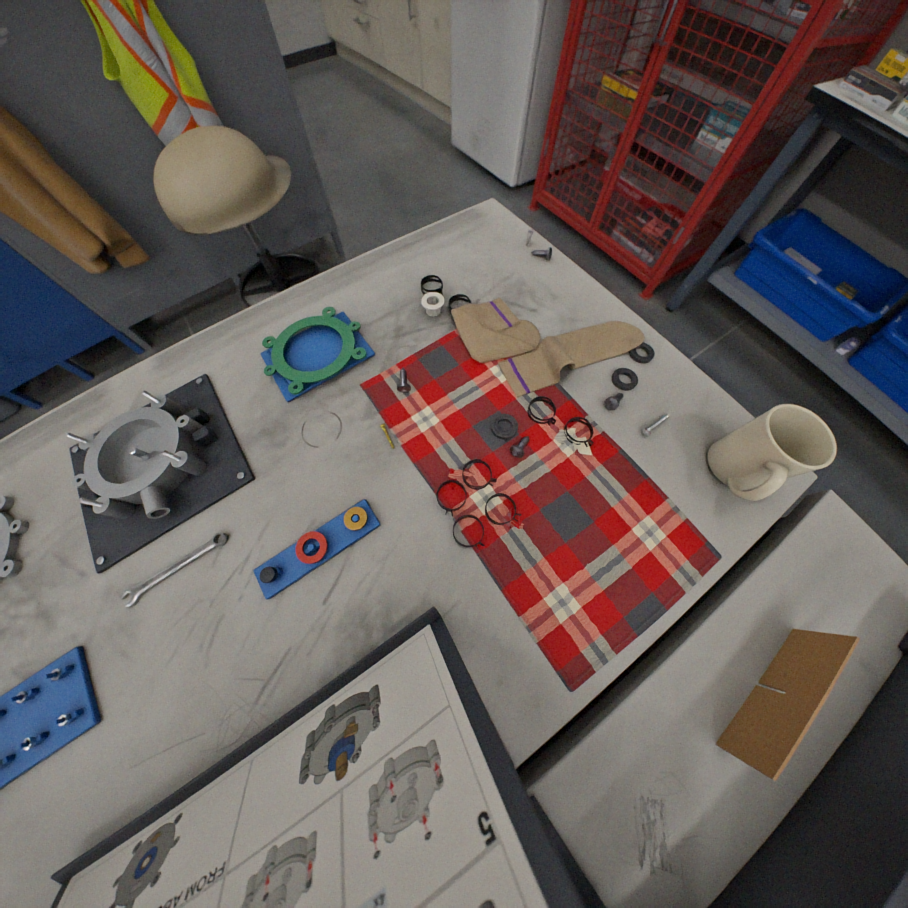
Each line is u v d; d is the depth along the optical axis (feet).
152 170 3.553
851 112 2.529
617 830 0.919
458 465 1.349
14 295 3.607
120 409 1.474
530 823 0.528
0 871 0.848
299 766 0.840
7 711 1.002
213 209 2.853
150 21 2.451
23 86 2.461
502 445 1.383
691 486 1.314
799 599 1.149
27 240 3.327
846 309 3.864
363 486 1.324
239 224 3.028
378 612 1.151
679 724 1.017
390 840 0.598
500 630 1.127
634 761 0.983
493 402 1.462
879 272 4.107
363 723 0.868
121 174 3.416
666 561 1.204
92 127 2.988
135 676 1.073
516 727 1.022
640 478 1.325
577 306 1.679
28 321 3.888
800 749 0.979
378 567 1.208
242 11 2.946
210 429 1.365
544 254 1.786
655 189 5.535
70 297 3.990
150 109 2.971
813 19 2.380
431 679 0.889
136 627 1.131
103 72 2.732
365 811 0.666
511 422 1.398
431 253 1.837
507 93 5.302
